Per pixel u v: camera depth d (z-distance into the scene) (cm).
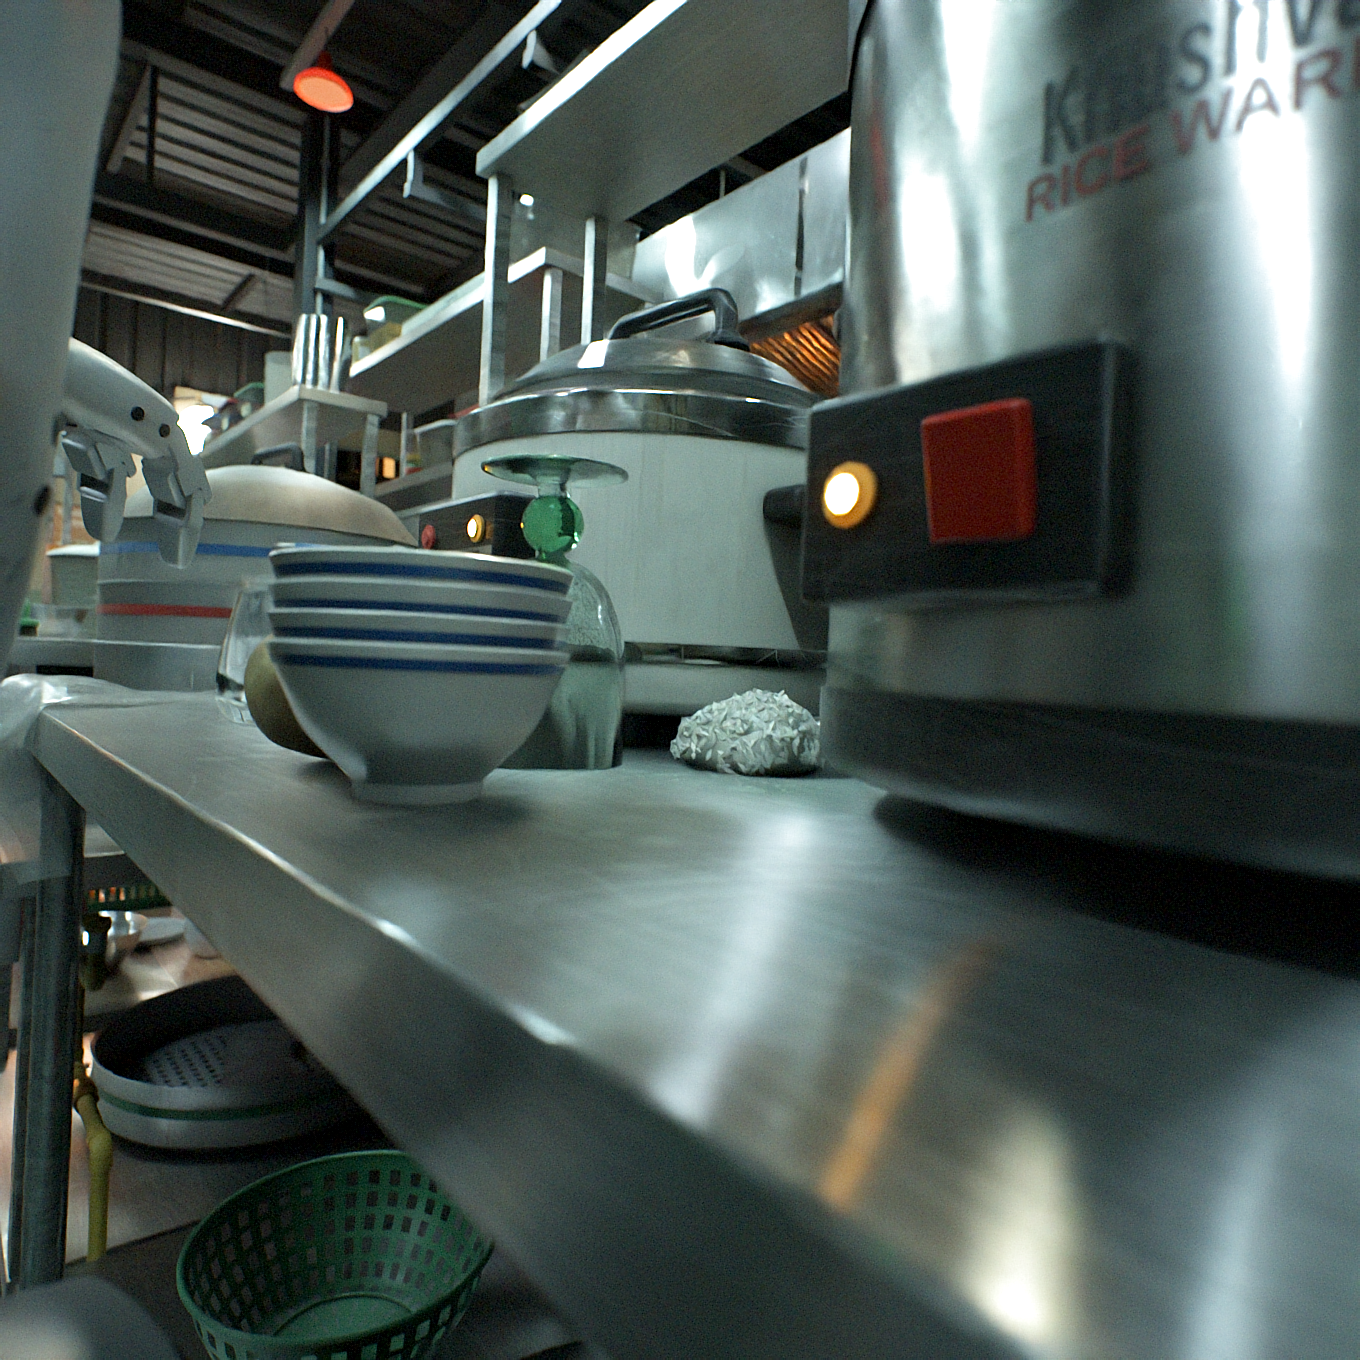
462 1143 15.2
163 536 58.6
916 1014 14.8
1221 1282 8.4
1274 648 17.9
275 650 32.0
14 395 20.7
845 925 19.9
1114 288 20.7
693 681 57.3
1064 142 21.9
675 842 28.4
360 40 395.4
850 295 33.4
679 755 49.6
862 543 24.7
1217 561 18.7
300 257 412.1
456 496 66.3
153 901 234.1
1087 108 21.4
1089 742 20.6
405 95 381.2
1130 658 20.1
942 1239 8.9
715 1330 10.4
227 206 554.3
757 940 18.5
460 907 19.9
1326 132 17.6
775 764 46.9
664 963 16.7
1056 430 20.6
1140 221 20.3
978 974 16.9
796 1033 13.8
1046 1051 13.5
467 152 463.0
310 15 381.2
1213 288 18.9
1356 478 17.0
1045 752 21.5
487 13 328.1
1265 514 18.1
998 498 21.0
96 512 59.2
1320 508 17.4
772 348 419.7
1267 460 18.1
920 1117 11.3
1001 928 20.2
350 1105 131.9
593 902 20.8
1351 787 16.8
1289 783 17.5
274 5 380.4
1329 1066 13.4
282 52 405.6
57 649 158.8
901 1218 9.2
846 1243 9.1
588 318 131.5
